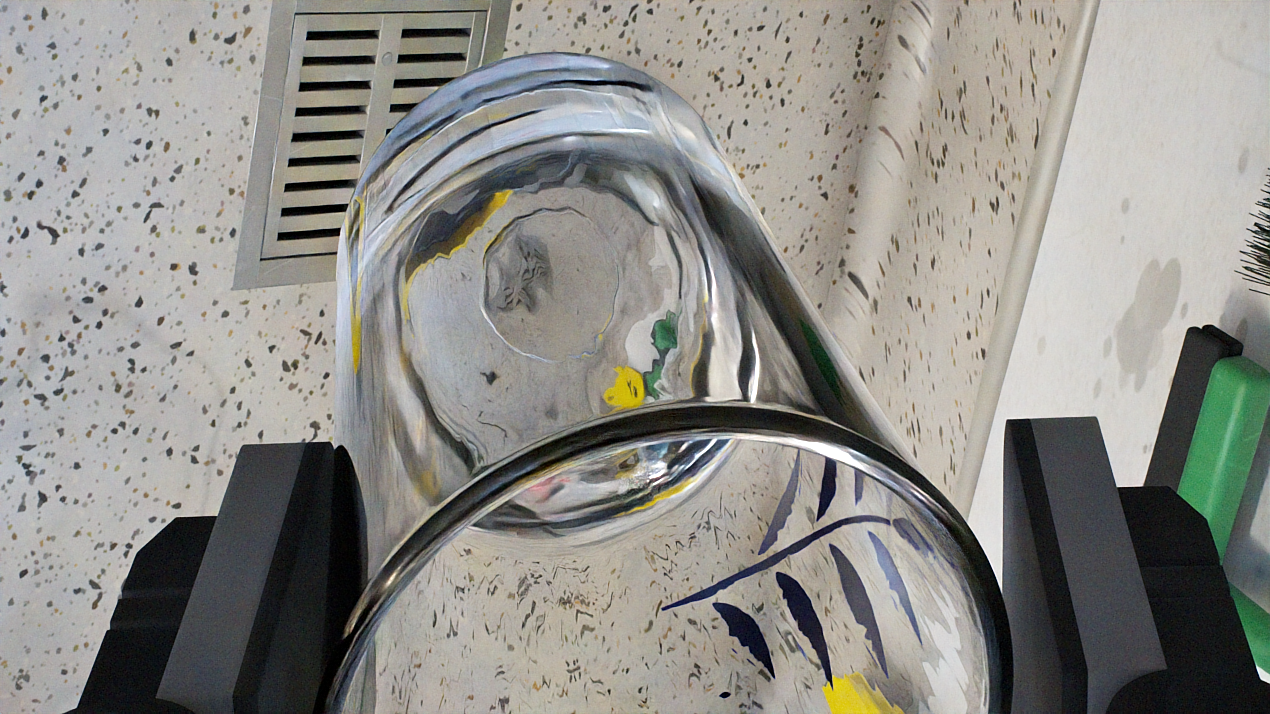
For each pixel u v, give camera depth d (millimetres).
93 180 1585
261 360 1713
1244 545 1769
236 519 194
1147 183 1809
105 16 1547
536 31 1745
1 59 1518
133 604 192
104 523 1689
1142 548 192
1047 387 1895
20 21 1516
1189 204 1782
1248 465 1703
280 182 1668
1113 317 1842
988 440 1945
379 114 1694
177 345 1669
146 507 1704
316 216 1696
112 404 1656
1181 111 1782
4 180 1549
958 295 1951
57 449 1645
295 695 187
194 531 201
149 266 1633
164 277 1643
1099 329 1852
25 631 1685
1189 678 164
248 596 184
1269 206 1731
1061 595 179
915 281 1985
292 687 186
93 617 1713
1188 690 163
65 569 1684
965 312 1947
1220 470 1694
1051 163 1869
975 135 1926
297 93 1649
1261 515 1756
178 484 1712
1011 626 204
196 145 1619
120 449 1673
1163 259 1803
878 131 1978
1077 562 182
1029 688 192
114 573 1709
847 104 1950
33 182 1561
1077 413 1874
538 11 1740
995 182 1914
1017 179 1897
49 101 1547
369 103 1686
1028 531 189
